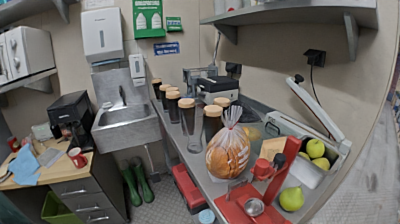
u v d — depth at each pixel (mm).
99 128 736
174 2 940
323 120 471
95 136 736
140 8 852
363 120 372
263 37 765
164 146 1327
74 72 825
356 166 1290
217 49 1224
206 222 802
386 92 270
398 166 978
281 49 681
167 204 1191
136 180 1429
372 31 262
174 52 1110
